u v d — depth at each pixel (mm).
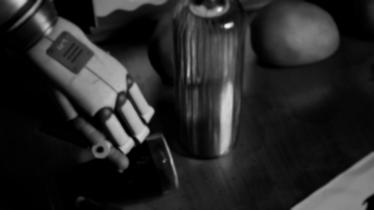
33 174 1012
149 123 1052
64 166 1016
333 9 1169
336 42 1055
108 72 797
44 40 790
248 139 1021
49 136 1052
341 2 1177
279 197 959
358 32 1133
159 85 1096
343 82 1072
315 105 1050
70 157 1025
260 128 1032
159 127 1046
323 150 1000
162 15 1158
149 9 1137
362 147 998
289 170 984
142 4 1127
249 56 1119
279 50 1046
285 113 1045
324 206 936
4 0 755
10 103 1097
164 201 968
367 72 1081
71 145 1038
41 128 1062
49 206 977
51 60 787
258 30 1055
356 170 970
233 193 968
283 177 978
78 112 803
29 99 1099
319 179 971
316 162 989
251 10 1178
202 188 977
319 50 1048
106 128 805
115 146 825
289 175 979
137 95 823
